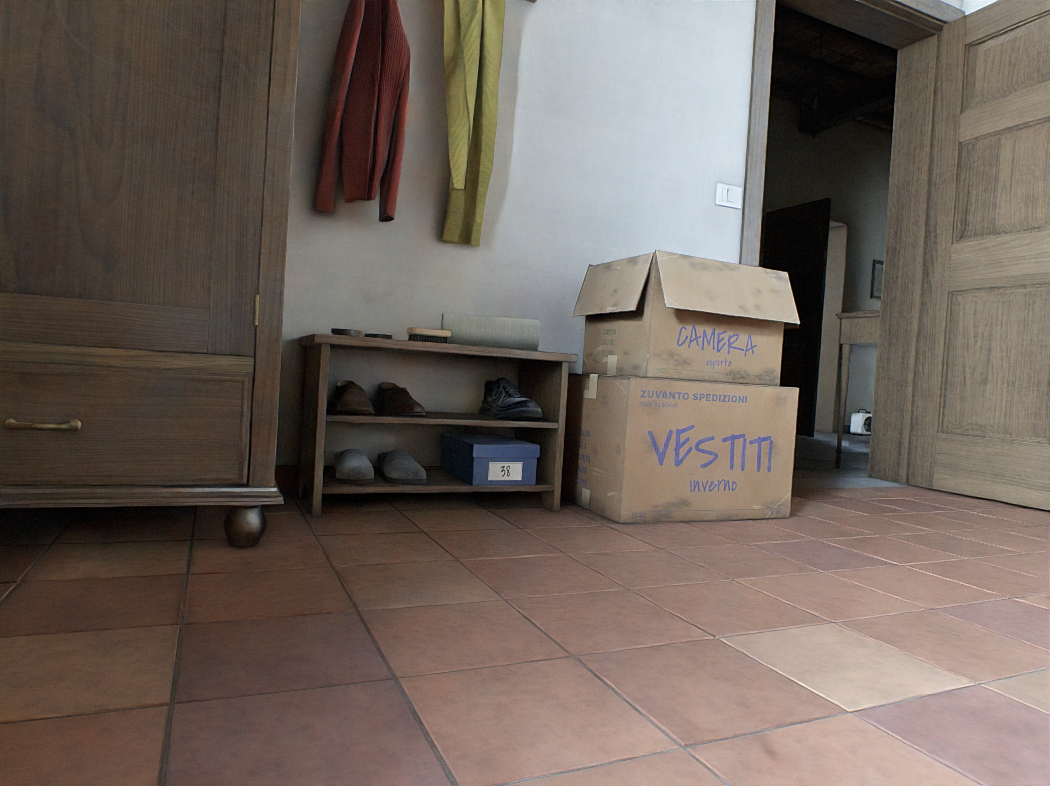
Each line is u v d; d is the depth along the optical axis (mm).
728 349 2023
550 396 2042
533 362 2161
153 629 952
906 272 3189
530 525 1791
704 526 1915
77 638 904
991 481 2741
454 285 2161
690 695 857
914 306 3132
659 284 1900
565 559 1475
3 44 1180
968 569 1595
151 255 1294
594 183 2345
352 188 1880
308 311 1986
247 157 1347
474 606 1141
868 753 740
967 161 2896
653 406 1901
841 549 1730
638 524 1887
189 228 1318
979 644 1097
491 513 1914
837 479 3176
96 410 1264
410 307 2108
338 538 1528
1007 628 1183
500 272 2222
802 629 1123
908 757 735
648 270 1890
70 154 1231
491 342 1995
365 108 1866
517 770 671
